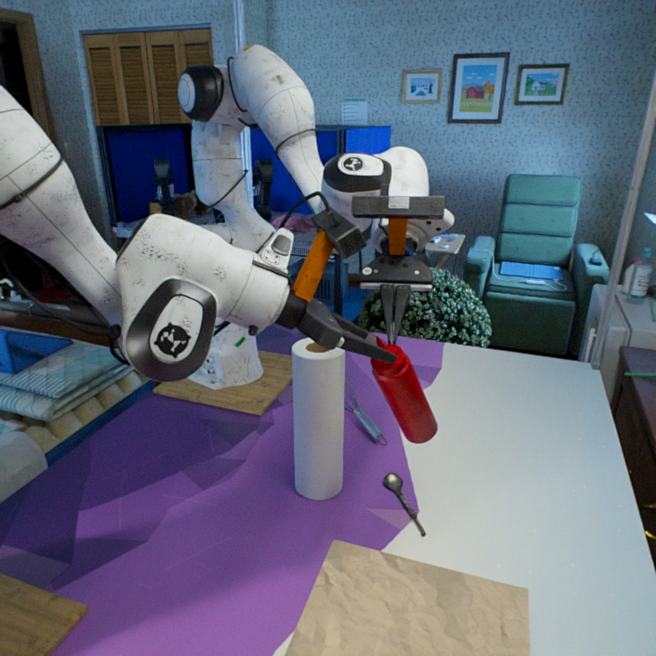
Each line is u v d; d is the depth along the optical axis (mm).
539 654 663
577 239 4025
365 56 4074
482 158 4050
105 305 632
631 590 753
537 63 3702
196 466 1011
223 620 705
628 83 3563
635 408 1352
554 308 3031
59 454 1421
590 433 1121
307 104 927
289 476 984
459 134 4044
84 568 784
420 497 932
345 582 762
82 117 4290
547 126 3821
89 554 809
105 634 686
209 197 1138
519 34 3677
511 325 3153
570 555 812
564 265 3515
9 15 3573
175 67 3960
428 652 664
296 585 758
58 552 813
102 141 3171
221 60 3768
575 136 3783
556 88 3711
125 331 545
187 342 547
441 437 1105
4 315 1998
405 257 785
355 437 1103
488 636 685
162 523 871
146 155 3584
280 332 1625
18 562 794
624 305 1783
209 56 3831
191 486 957
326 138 3606
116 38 4020
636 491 1241
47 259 591
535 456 1045
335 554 811
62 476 981
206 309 554
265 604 729
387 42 3985
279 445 1076
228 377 1272
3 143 475
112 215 3336
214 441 1088
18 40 3792
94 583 760
